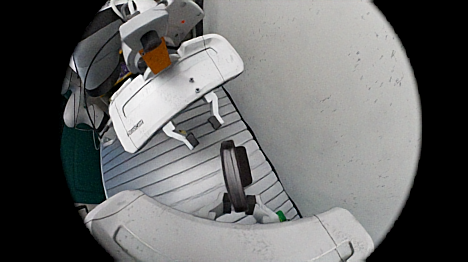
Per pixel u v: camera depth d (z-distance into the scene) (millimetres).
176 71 100
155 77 89
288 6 86
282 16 110
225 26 270
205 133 422
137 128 82
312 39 102
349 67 73
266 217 62
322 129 160
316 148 188
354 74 70
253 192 348
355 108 88
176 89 100
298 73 164
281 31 136
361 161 89
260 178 386
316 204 214
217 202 79
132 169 292
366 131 78
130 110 77
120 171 254
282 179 361
